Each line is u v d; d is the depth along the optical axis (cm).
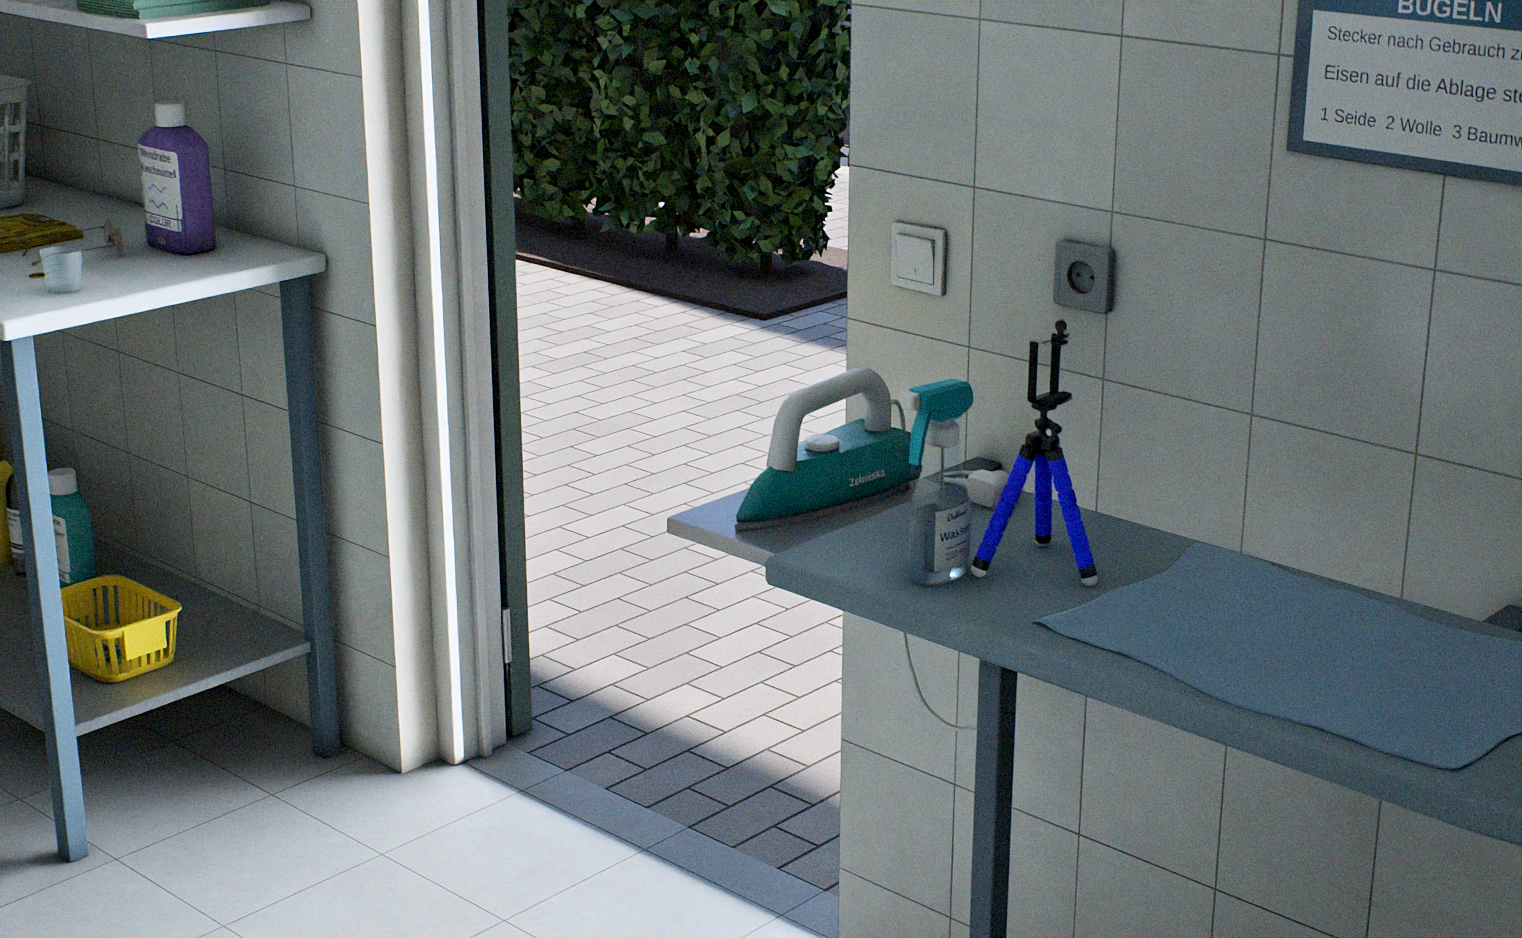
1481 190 221.9
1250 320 243.9
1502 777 185.1
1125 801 272.4
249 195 371.4
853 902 310.6
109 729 397.5
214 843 357.9
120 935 331.1
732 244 695.2
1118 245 253.5
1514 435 225.8
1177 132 244.6
